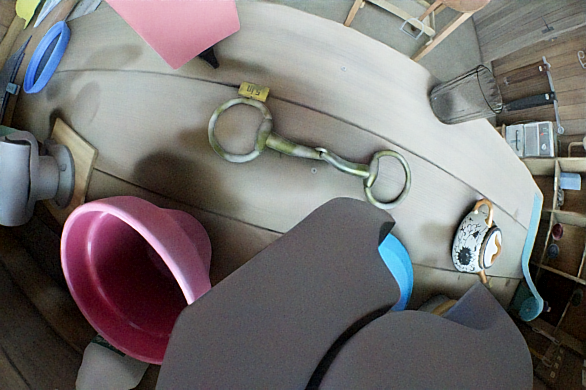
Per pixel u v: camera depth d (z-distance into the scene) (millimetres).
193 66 201
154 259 206
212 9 105
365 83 225
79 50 163
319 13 1040
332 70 219
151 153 206
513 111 1037
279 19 205
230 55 205
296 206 230
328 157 215
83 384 54
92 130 190
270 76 213
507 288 318
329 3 1036
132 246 180
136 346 110
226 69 207
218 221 223
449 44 1158
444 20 1132
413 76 231
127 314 133
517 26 560
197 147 213
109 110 192
